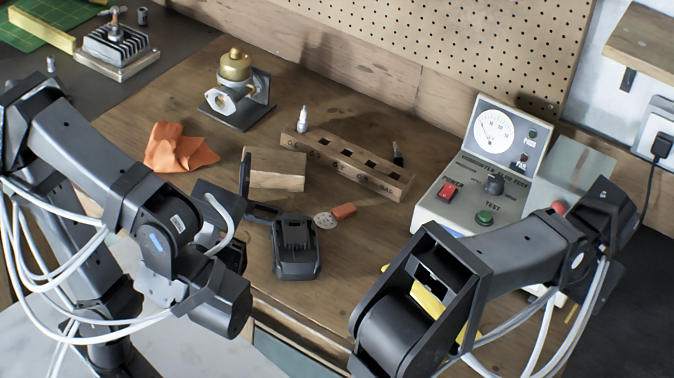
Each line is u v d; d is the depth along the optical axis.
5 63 1.698
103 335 1.064
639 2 1.391
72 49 1.740
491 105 1.499
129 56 1.710
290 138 1.581
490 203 1.439
